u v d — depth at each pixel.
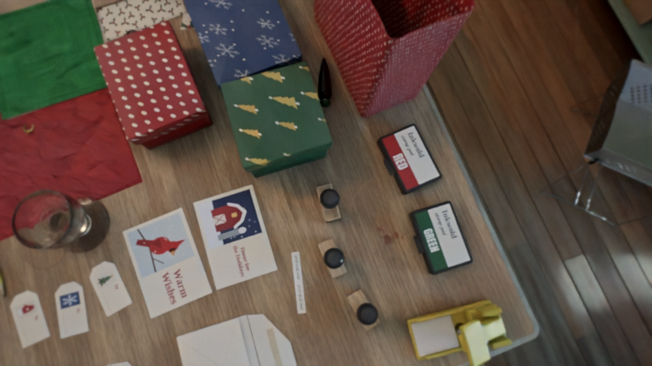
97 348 0.547
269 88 0.534
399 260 0.579
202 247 0.577
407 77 0.521
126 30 0.644
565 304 1.288
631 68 1.086
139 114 0.544
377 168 0.606
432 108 0.627
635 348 1.265
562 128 1.410
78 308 0.557
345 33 0.528
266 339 0.552
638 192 1.368
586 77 1.451
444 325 0.550
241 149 0.516
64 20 0.640
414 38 0.414
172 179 0.597
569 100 1.432
